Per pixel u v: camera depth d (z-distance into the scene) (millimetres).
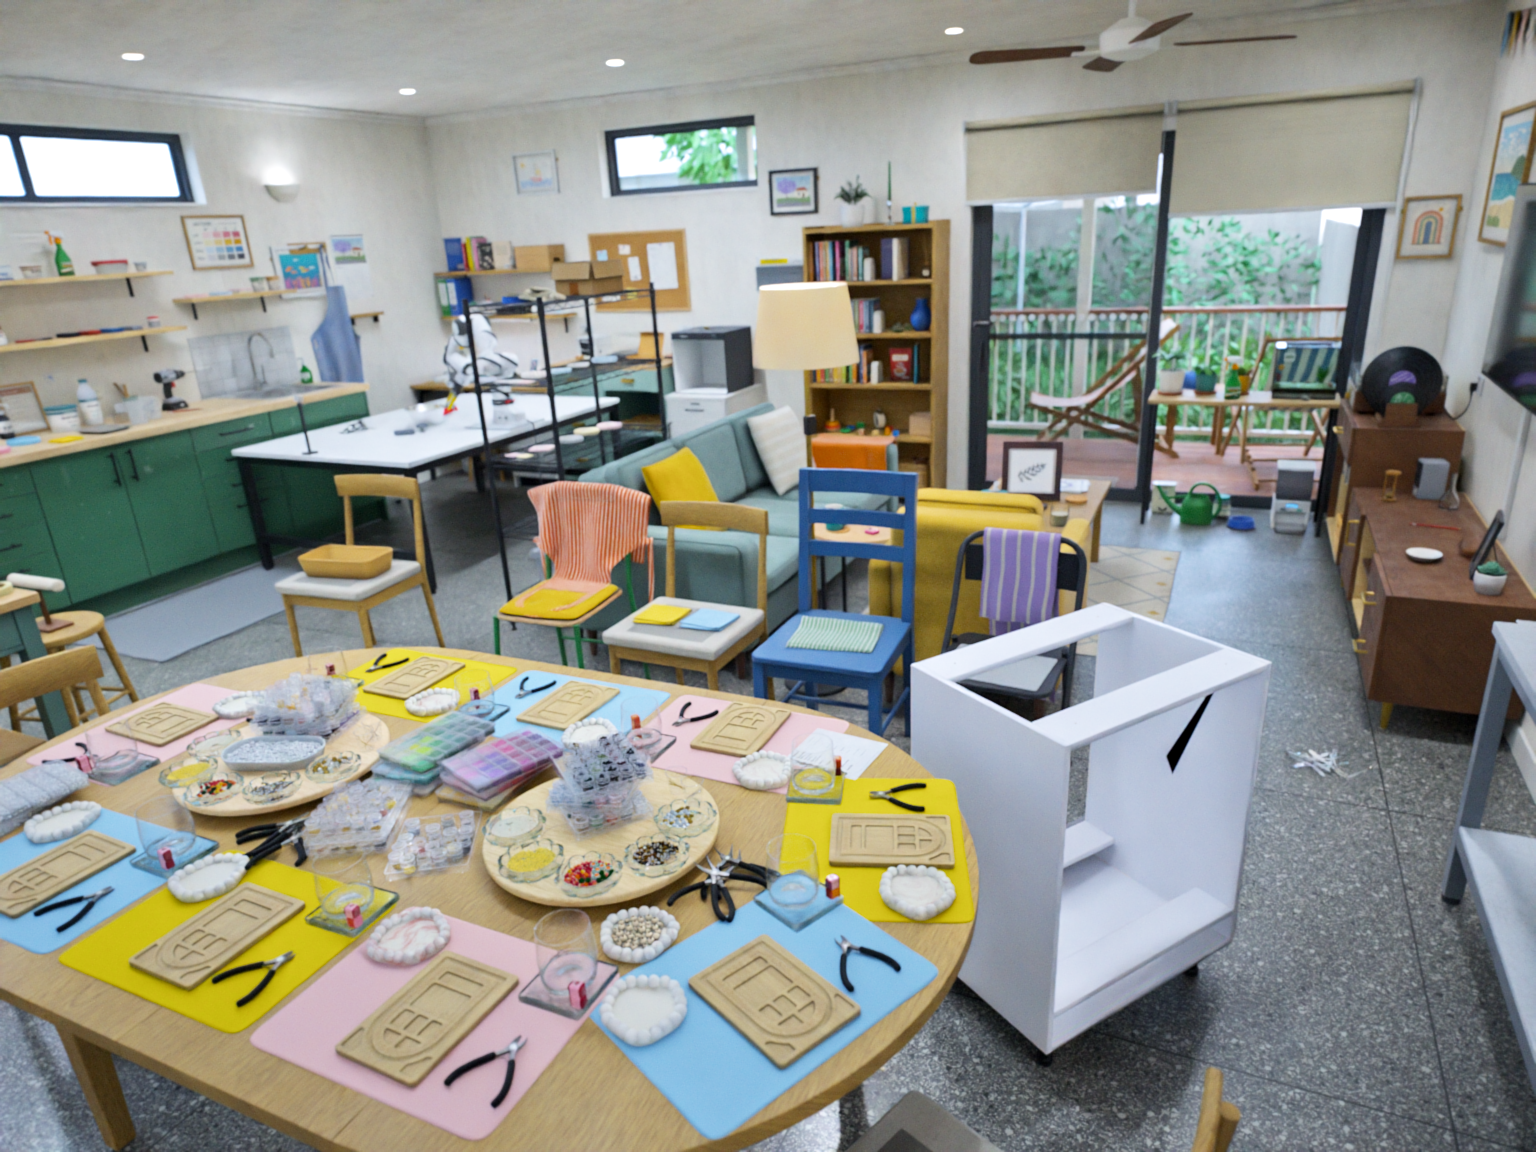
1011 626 3213
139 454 5069
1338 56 4915
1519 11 4247
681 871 1536
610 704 2169
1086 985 2060
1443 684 3212
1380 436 4315
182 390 5839
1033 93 5542
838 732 1997
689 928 1460
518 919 1499
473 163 7242
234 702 2259
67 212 5176
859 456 5273
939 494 3493
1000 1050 2163
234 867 1650
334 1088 1215
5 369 4993
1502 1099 1983
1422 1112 1964
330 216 6641
